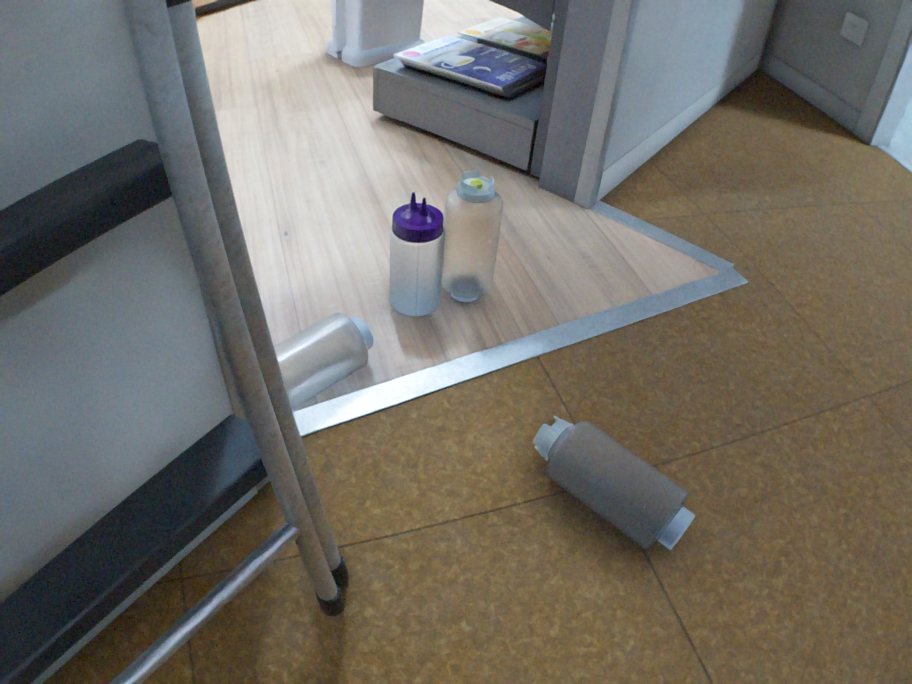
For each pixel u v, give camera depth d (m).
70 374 0.423
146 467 0.539
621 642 0.618
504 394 0.847
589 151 1.109
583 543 0.700
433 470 0.756
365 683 0.574
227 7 2.045
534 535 0.704
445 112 1.260
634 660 0.605
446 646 0.607
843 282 1.105
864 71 1.583
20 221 0.281
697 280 1.054
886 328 1.020
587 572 0.675
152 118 0.283
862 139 1.654
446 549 0.685
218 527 0.677
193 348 0.524
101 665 0.549
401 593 0.644
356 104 1.447
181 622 0.433
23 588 0.382
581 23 0.971
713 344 0.948
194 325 0.512
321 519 0.570
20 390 0.389
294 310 0.931
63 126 0.330
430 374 0.858
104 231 0.303
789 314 1.018
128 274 0.429
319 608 0.624
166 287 0.467
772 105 1.738
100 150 0.361
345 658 0.590
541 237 1.105
